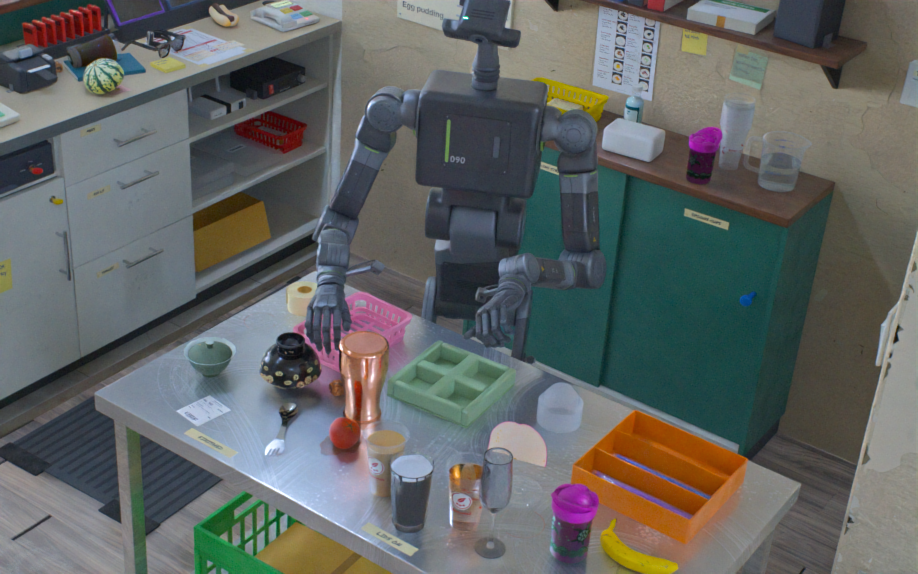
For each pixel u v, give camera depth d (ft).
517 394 9.859
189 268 15.315
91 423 13.911
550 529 8.598
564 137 10.395
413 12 15.190
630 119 13.630
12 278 13.276
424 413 9.592
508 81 10.690
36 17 14.823
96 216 13.887
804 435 14.312
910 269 7.797
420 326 10.584
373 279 16.766
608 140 13.240
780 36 12.251
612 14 13.740
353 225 10.937
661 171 12.986
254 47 14.999
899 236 12.836
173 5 15.355
